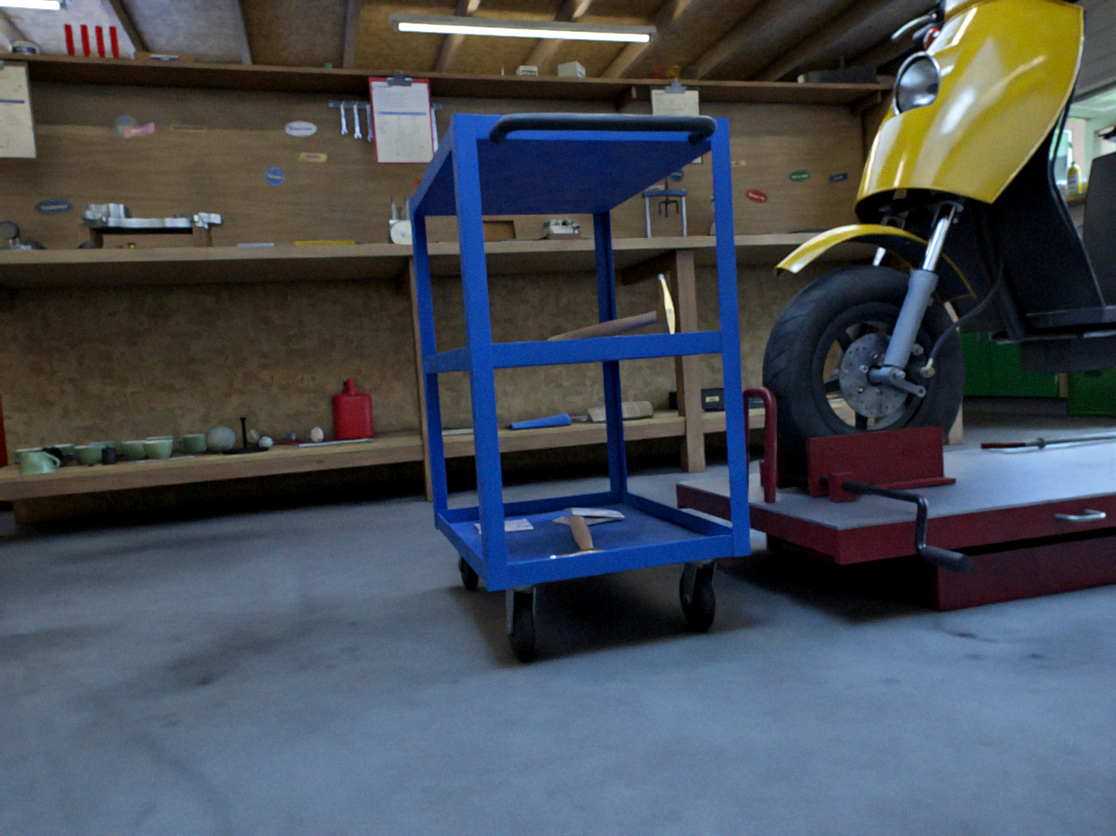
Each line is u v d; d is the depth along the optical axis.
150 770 1.002
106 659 1.436
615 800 0.854
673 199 3.796
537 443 3.054
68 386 3.152
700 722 1.021
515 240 3.018
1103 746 0.909
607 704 1.092
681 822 0.807
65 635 1.601
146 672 1.353
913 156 1.560
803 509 1.441
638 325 1.369
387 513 2.759
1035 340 1.746
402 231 2.990
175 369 3.249
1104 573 1.469
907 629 1.306
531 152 1.251
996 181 1.503
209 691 1.245
